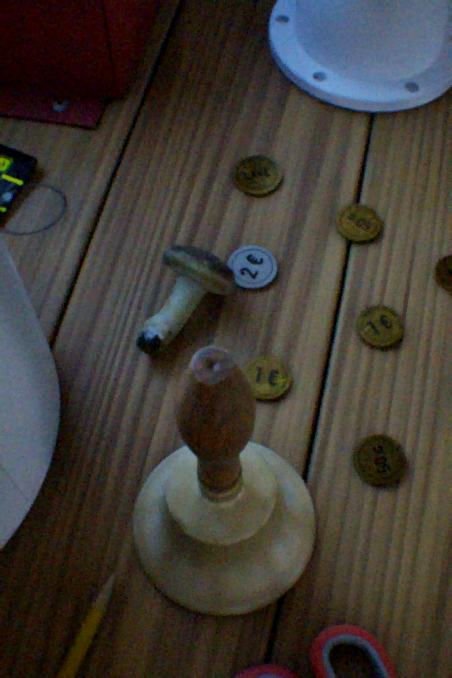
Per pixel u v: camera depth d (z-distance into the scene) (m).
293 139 0.487
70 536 0.381
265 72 0.513
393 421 0.405
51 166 0.481
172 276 0.445
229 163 0.479
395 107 0.493
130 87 0.509
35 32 0.465
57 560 0.376
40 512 0.386
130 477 0.394
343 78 0.496
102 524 0.383
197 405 0.249
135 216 0.463
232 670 0.352
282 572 0.362
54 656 0.355
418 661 0.352
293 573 0.365
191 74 0.513
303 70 0.499
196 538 0.328
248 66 0.515
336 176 0.474
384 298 0.437
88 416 0.408
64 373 0.419
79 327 0.431
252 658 0.355
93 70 0.484
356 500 0.387
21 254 0.453
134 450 0.400
